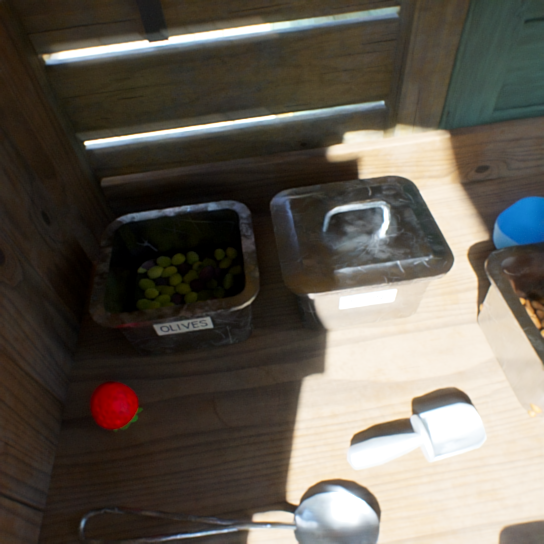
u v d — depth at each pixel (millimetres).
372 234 454
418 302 482
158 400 468
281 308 533
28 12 493
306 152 587
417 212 475
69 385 489
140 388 479
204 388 473
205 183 594
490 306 454
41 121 469
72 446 444
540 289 479
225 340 493
